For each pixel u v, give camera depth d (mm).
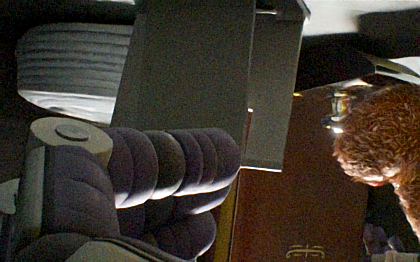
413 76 433
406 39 409
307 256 630
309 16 377
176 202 142
